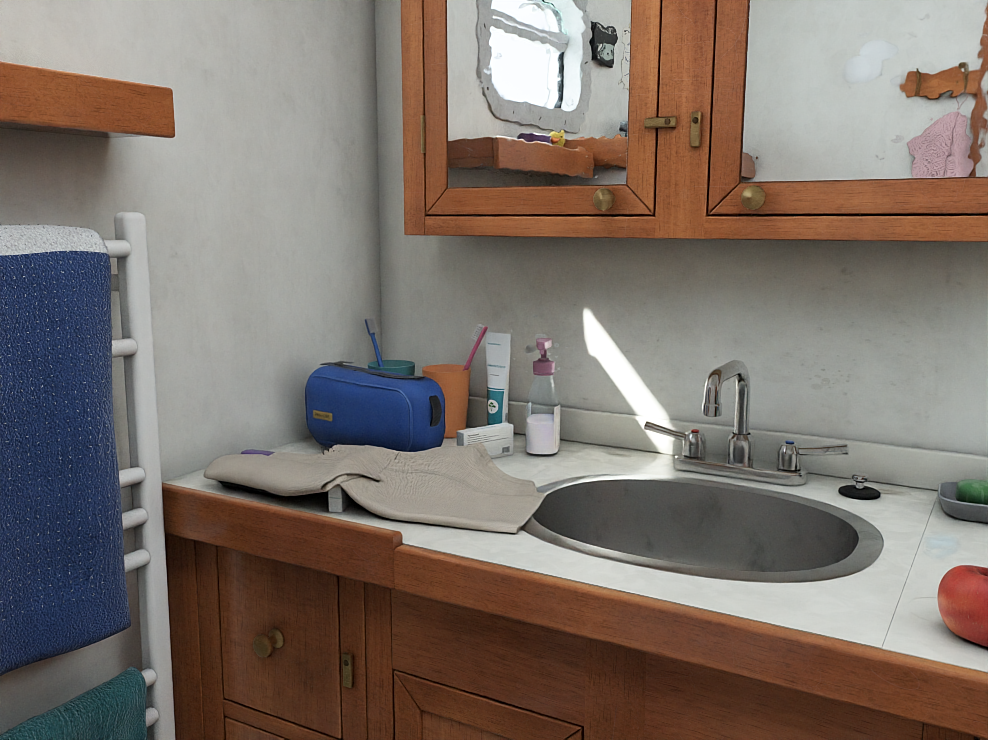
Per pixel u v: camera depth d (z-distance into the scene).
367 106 1.485
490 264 1.441
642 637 0.823
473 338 1.401
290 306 1.369
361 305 1.514
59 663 1.085
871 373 1.183
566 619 0.860
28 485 0.927
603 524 1.196
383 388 1.256
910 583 0.864
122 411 1.129
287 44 1.319
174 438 1.202
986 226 0.961
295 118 1.345
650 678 0.865
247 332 1.298
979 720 0.692
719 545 1.165
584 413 1.382
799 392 1.231
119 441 1.129
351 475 1.075
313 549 1.010
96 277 0.972
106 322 0.987
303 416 1.414
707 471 1.221
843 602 0.821
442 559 0.924
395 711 1.031
